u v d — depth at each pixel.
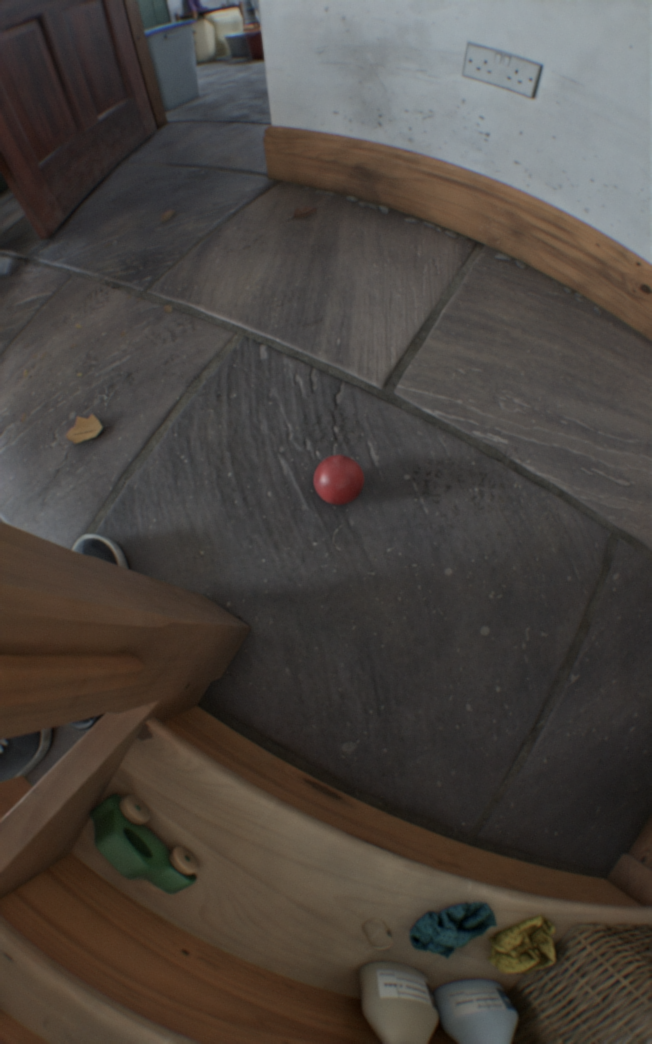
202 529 0.608
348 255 0.789
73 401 0.689
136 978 0.157
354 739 0.513
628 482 0.619
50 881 0.225
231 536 0.605
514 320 0.729
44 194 0.768
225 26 1.532
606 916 0.238
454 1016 0.161
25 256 0.881
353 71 0.522
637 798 0.444
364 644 0.554
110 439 0.660
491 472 0.627
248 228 0.832
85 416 0.676
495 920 0.256
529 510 0.607
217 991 0.184
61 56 0.454
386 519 0.608
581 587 0.567
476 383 0.680
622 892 0.328
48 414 0.682
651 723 0.487
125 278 0.794
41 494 0.633
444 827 0.466
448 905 0.277
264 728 0.519
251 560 0.594
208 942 0.260
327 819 0.377
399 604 0.570
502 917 0.264
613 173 0.463
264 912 0.279
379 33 0.404
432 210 0.795
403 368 0.693
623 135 0.373
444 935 0.237
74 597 0.167
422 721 0.519
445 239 0.811
